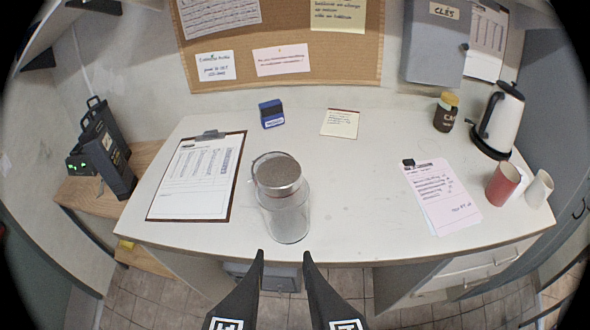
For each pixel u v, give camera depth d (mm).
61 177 760
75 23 425
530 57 382
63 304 617
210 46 592
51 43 411
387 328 937
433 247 366
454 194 442
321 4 493
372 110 716
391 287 822
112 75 649
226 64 637
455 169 502
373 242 394
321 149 588
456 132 615
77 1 240
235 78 671
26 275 369
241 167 562
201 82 682
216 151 607
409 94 671
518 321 647
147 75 667
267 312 1072
